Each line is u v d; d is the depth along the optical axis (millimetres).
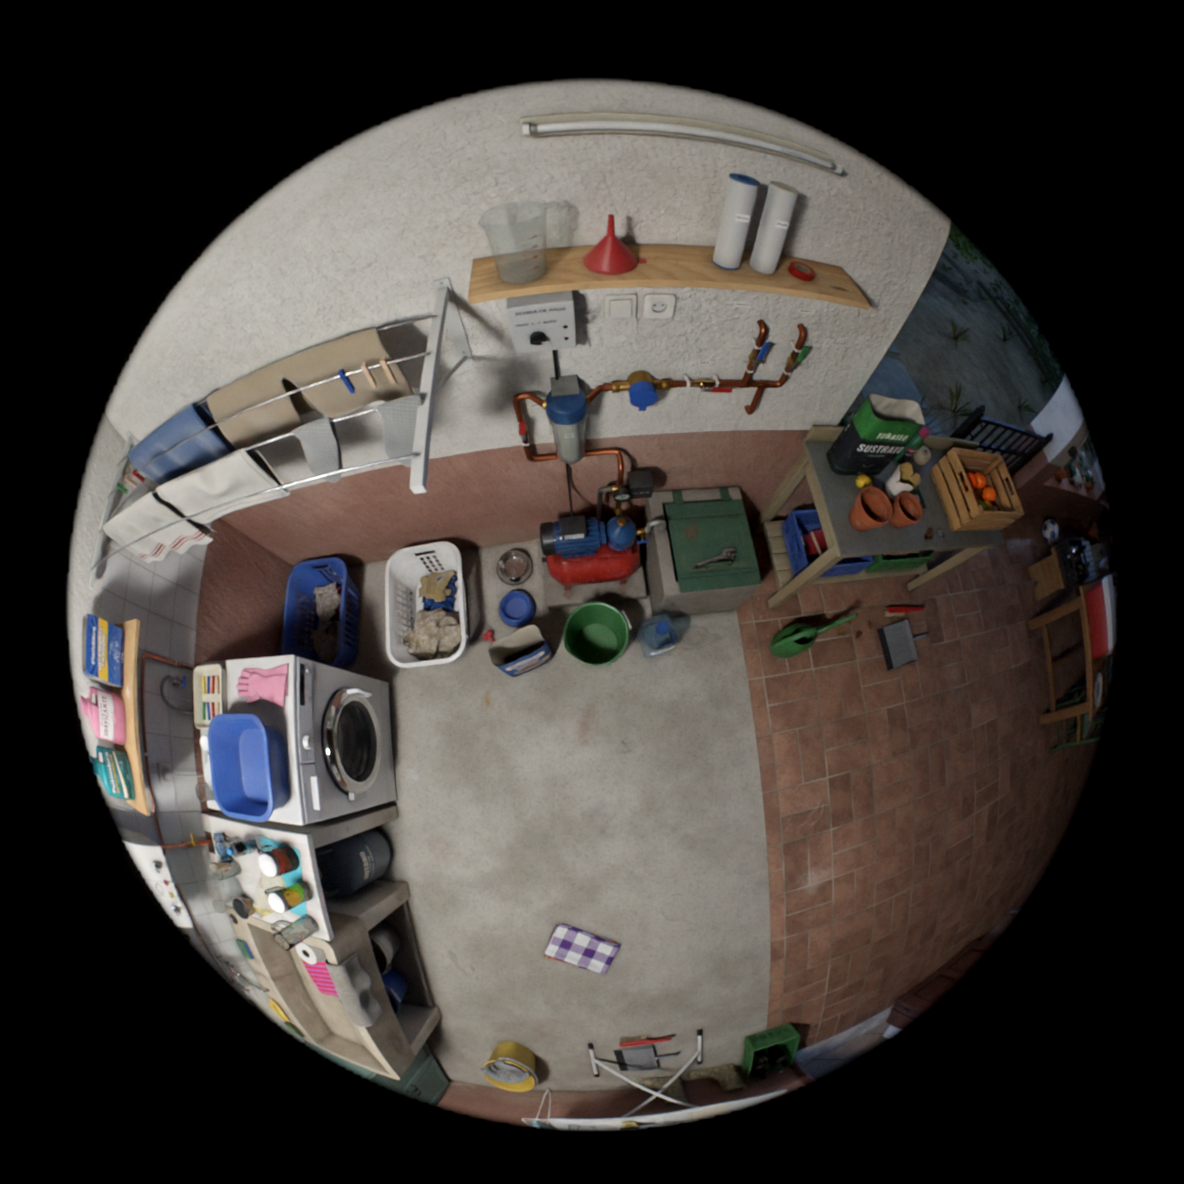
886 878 1841
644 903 1880
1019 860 1708
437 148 471
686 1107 1095
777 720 2113
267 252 565
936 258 660
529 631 1968
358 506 1778
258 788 1227
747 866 1917
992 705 2074
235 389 809
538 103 386
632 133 497
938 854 1846
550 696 2163
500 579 2323
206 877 1041
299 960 1226
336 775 1469
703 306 1006
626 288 942
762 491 2071
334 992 1181
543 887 1909
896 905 1781
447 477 1692
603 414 1444
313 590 2239
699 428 1559
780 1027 1570
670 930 1834
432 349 794
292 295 735
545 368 1203
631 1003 1708
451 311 937
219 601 1570
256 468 795
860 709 2113
